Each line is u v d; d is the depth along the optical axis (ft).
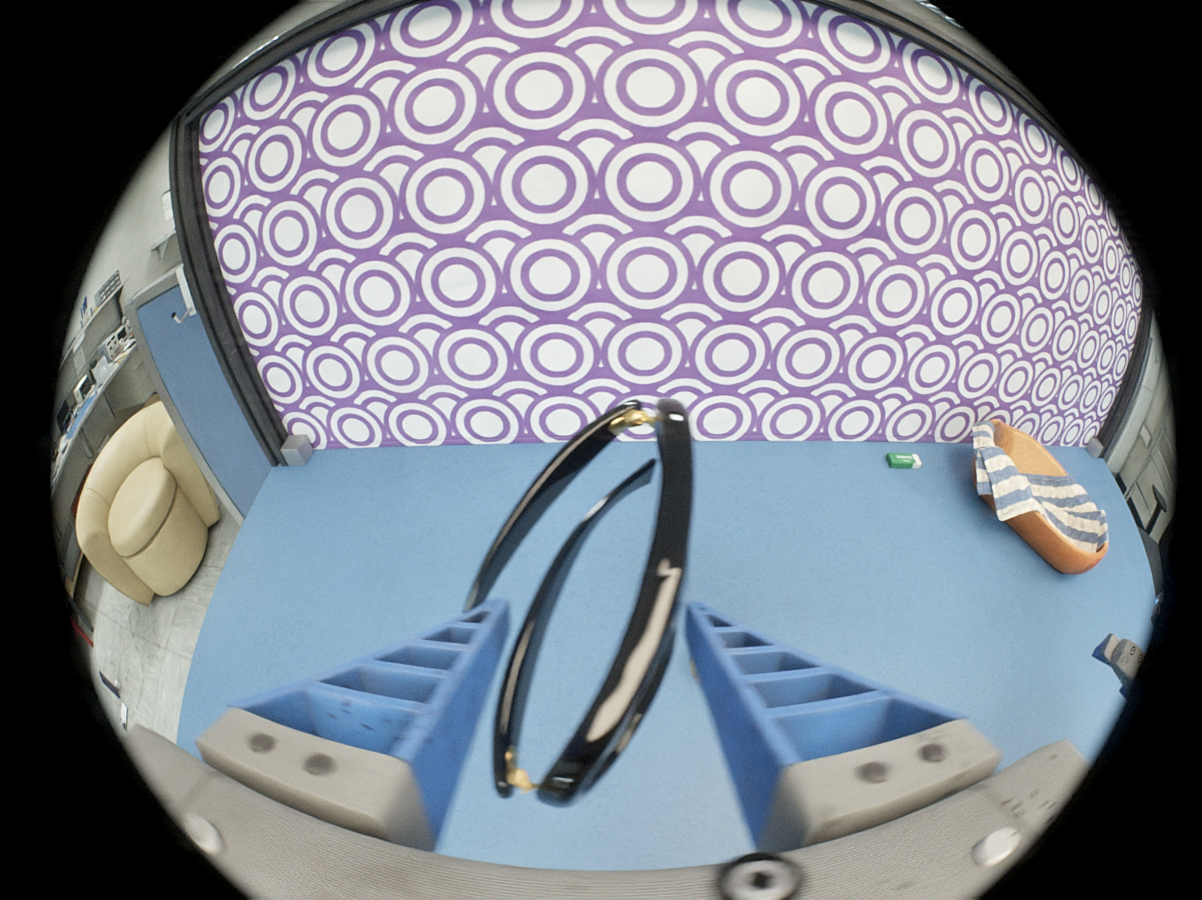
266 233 1.345
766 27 0.915
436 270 1.577
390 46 0.912
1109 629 1.207
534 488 0.512
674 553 0.393
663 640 0.359
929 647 1.411
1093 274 1.268
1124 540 1.570
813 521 1.860
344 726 0.205
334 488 2.006
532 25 0.939
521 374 1.932
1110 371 1.691
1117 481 5.461
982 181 1.168
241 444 2.826
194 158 0.928
